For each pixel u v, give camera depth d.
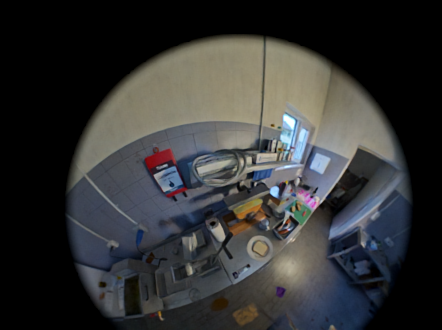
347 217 1.037
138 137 0.171
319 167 1.061
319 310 0.473
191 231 0.823
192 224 0.806
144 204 0.389
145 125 0.159
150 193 0.384
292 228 0.738
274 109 0.393
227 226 0.748
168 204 0.518
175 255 0.629
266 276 1.067
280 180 1.199
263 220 0.765
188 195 0.582
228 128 0.402
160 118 0.182
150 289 0.284
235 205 0.514
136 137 0.164
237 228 0.732
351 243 0.824
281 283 0.954
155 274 0.399
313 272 0.965
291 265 1.141
